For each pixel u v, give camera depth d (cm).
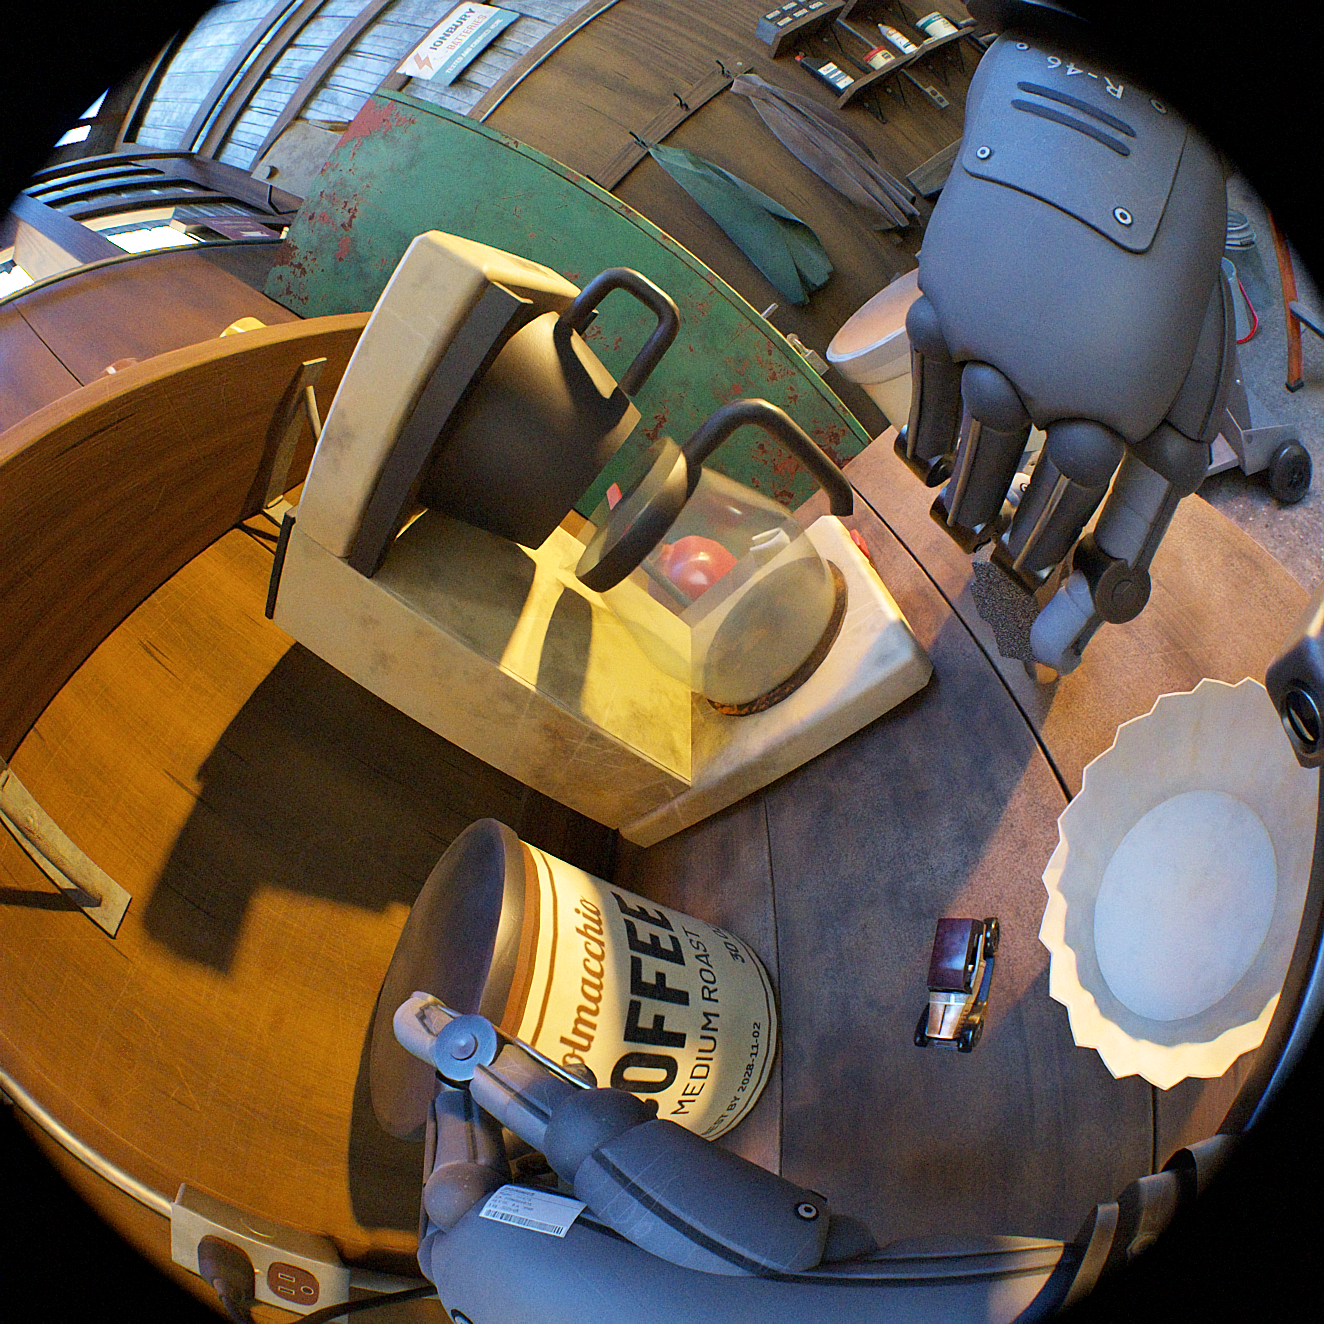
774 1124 14.8
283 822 25.4
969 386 5.6
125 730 18.8
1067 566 14.6
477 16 54.2
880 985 16.3
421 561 25.3
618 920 17.8
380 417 16.0
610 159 106.8
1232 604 8.8
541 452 20.7
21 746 10.8
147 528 20.1
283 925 21.4
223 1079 12.0
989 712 19.6
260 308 50.4
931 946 15.6
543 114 93.2
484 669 25.1
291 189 41.4
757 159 103.2
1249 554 7.9
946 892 16.6
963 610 24.1
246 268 52.5
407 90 82.8
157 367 13.6
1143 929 8.0
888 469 38.1
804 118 82.1
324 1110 15.2
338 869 26.5
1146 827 9.9
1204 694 7.2
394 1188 13.7
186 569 27.7
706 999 17.0
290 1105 13.9
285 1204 8.1
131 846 15.9
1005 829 15.9
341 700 34.0
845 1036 15.8
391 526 19.9
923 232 109.5
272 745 27.6
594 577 26.1
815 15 40.5
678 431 71.4
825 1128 13.0
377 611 23.1
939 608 25.9
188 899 17.5
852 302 135.7
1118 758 9.7
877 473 39.3
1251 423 29.8
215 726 24.8
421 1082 11.1
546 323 19.3
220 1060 12.7
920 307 5.8
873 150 90.6
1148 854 9.4
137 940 13.1
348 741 32.6
